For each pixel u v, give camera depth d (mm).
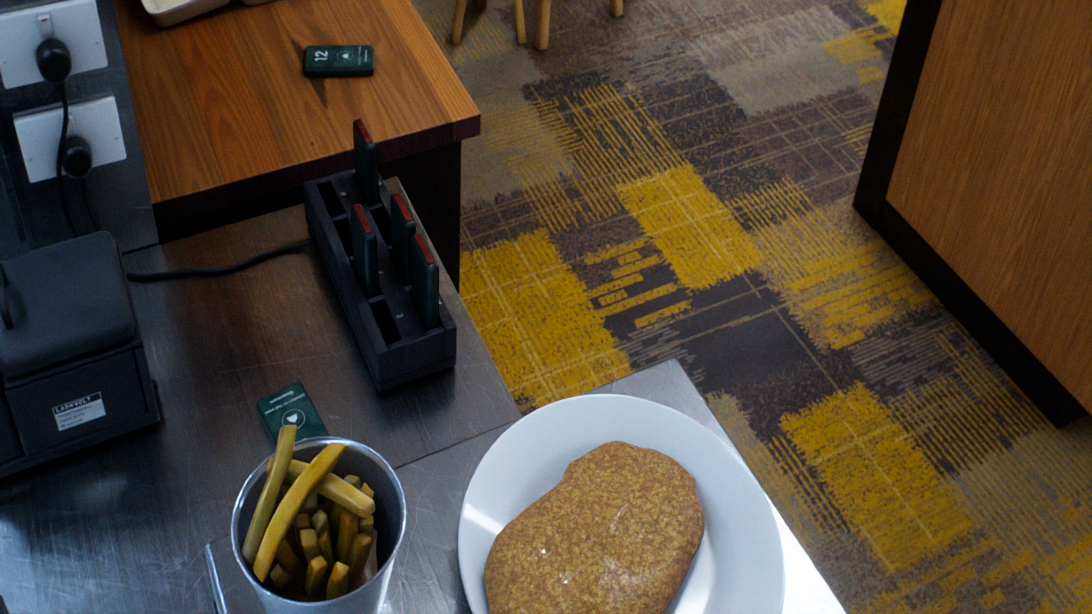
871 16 3859
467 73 3447
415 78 1707
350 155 1582
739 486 768
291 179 1555
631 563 704
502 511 746
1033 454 2551
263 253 1408
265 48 1735
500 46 3565
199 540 1123
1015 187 2564
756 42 3690
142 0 1742
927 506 2428
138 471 1175
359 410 1253
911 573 2307
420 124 1628
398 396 1271
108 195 1346
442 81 1707
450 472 786
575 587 689
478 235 2934
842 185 3191
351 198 1409
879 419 2591
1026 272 2588
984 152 2629
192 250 1412
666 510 738
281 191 1570
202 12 1767
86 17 1207
